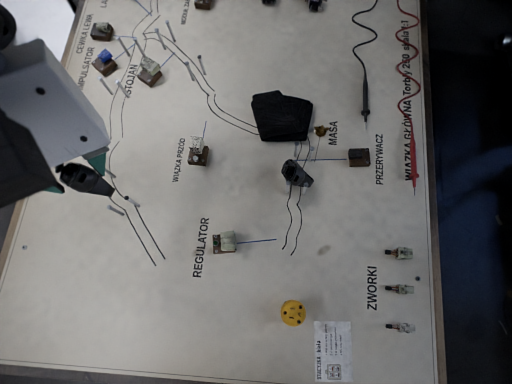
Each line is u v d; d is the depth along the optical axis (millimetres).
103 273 453
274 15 576
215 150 505
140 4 581
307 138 512
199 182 490
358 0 587
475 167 1375
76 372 419
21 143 176
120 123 516
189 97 530
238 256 461
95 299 444
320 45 559
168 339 431
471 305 1224
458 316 1213
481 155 1390
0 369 420
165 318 438
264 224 474
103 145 283
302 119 506
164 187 488
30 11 624
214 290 448
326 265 458
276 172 496
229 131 514
